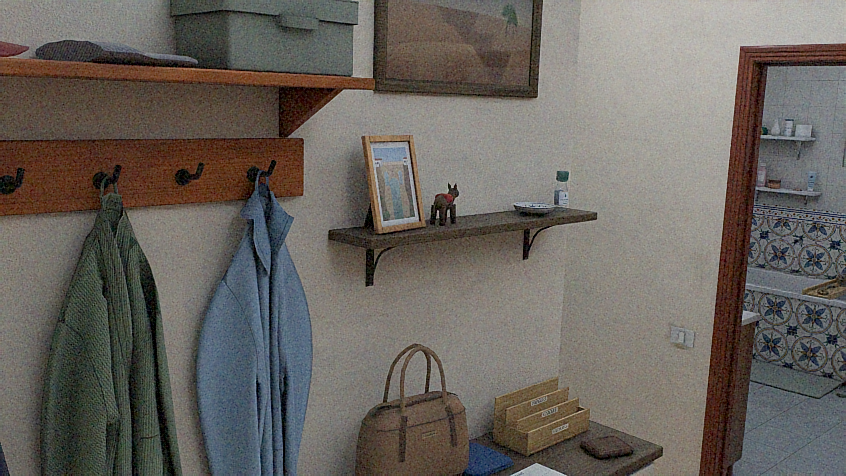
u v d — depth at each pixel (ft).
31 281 4.442
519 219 6.615
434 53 6.226
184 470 5.276
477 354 7.134
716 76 11.206
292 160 5.422
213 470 5.308
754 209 22.114
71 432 4.594
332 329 5.958
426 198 6.424
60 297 4.563
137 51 3.914
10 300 4.382
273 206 5.201
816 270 21.074
